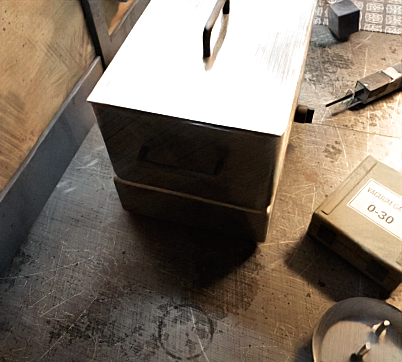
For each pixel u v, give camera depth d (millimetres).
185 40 563
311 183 725
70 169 770
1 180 614
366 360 540
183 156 529
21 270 654
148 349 574
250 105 483
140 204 660
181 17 596
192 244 666
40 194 704
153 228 687
